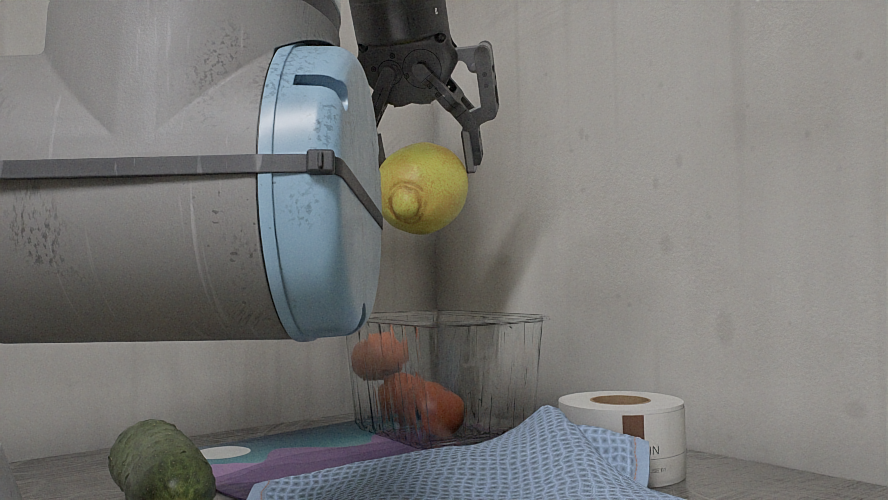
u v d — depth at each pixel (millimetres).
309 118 206
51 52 225
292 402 790
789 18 584
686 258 651
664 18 669
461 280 875
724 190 624
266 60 220
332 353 821
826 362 560
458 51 630
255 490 479
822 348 563
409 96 646
